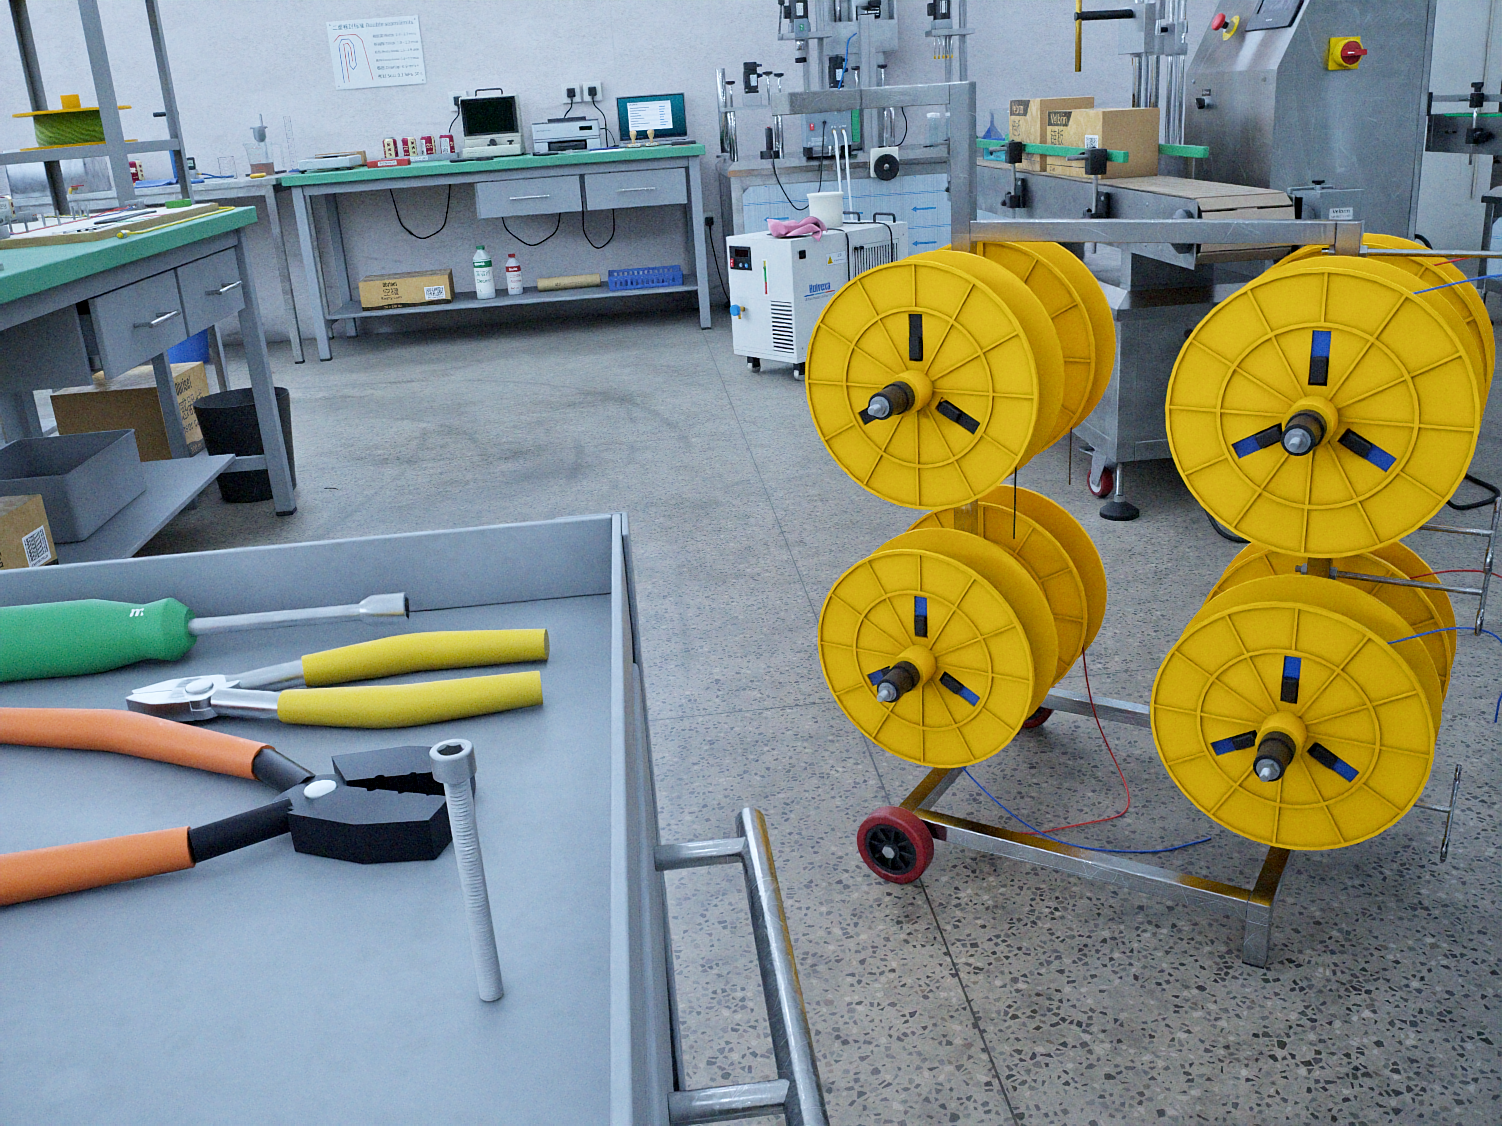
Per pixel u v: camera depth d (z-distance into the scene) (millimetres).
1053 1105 1250
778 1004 383
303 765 416
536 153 5402
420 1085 273
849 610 1650
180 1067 282
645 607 2579
